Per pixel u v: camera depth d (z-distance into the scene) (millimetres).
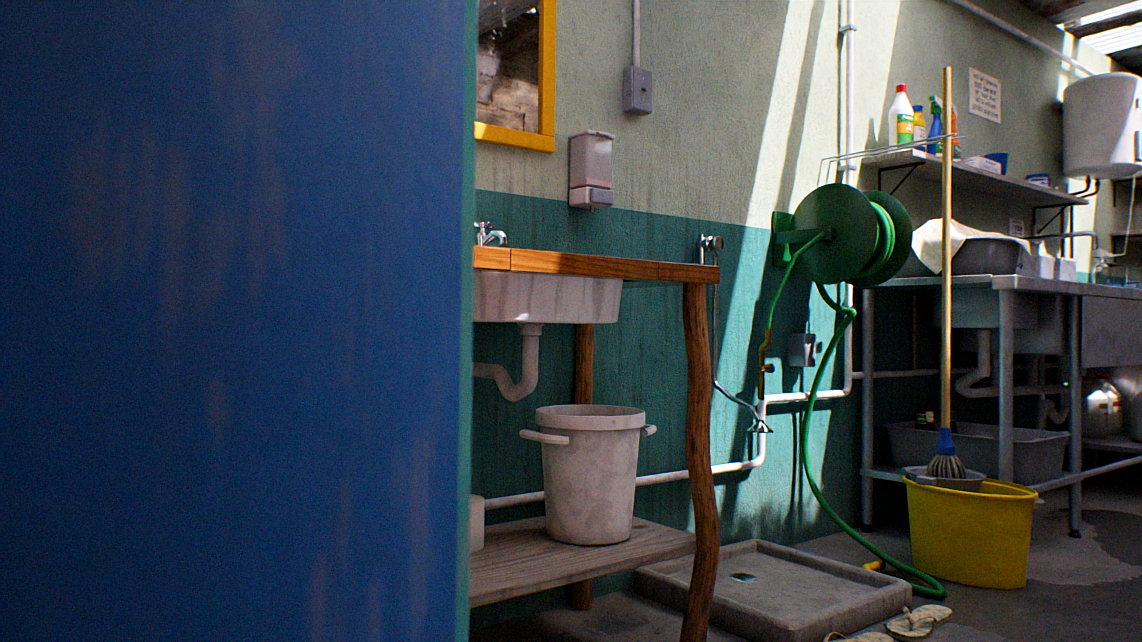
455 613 621
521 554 1553
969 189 3323
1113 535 2753
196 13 320
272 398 374
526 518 1925
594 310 1549
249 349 356
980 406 3408
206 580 328
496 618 1870
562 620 1893
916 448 2726
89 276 268
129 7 284
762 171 2502
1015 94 3652
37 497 249
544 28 1944
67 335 259
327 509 425
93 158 269
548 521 1670
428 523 565
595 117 2074
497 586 1361
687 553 1635
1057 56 3863
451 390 608
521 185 1926
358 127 456
